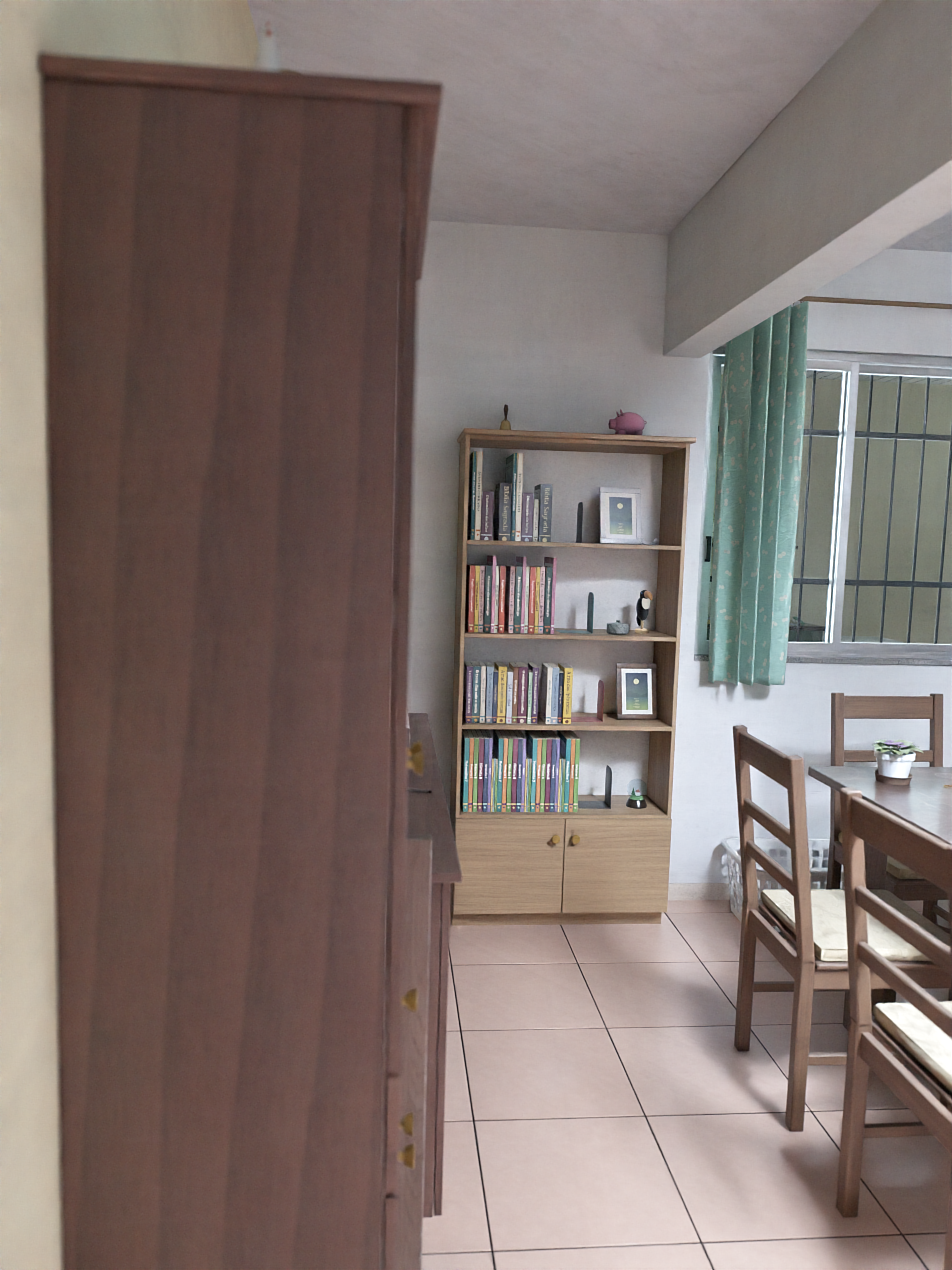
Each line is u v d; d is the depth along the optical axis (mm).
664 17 2103
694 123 2622
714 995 3028
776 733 3809
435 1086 1770
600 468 3624
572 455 3609
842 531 3786
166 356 925
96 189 903
